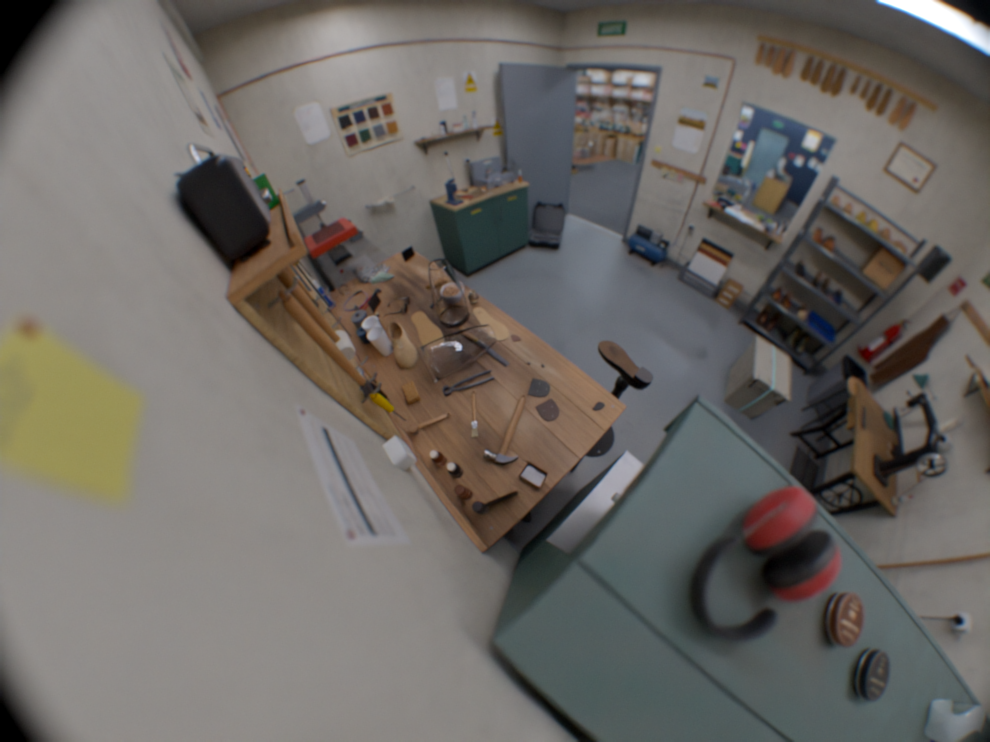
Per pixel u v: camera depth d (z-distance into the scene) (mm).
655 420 1800
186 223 164
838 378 1373
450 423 900
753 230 1820
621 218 3648
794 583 145
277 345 304
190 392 111
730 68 972
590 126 6538
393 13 830
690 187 2047
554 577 243
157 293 101
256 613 72
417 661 138
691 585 204
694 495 261
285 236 285
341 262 1750
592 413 891
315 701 59
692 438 299
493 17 1174
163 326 101
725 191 3412
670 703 143
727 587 200
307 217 1416
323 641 93
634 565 230
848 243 1131
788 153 4861
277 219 369
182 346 117
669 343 2185
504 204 2414
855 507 815
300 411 276
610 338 2239
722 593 197
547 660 185
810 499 172
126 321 68
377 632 135
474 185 2424
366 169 1684
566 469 794
